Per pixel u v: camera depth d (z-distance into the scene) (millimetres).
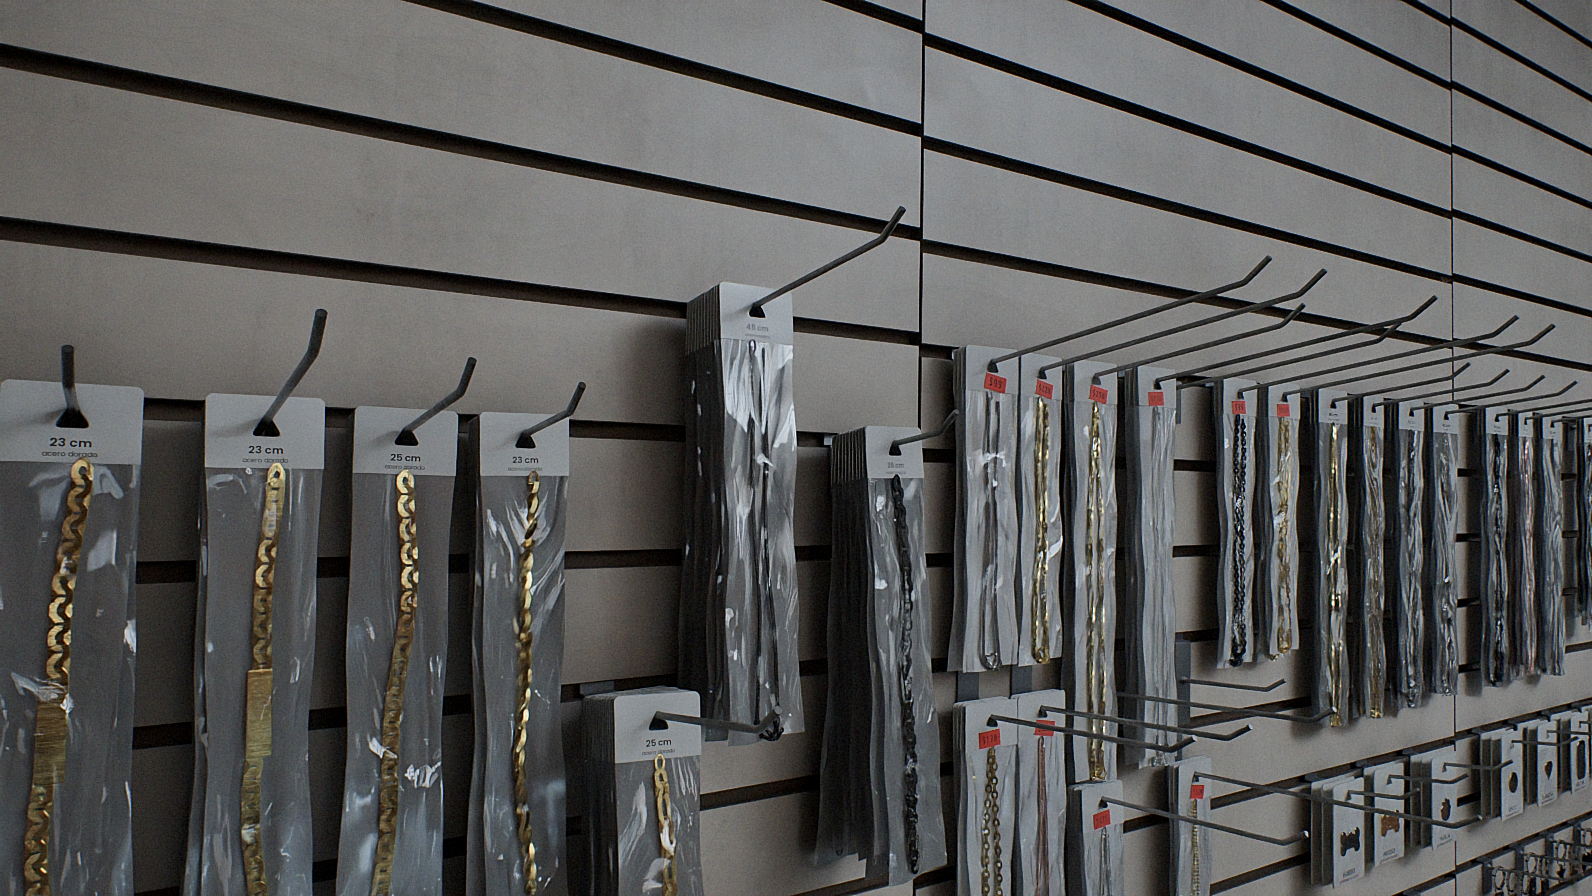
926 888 756
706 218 663
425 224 564
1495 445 1235
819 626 707
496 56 588
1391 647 1136
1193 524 942
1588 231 1463
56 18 474
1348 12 1110
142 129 492
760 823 677
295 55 530
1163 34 949
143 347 490
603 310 622
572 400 493
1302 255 1051
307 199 531
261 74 521
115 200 485
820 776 678
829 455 713
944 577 771
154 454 492
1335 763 1069
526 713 547
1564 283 1414
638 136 637
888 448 667
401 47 559
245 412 472
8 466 420
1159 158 924
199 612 461
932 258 770
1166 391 881
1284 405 978
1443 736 1199
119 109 487
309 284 531
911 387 757
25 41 467
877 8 750
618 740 536
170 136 498
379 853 510
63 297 473
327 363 535
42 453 426
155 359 493
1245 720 982
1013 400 774
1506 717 1291
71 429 432
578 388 488
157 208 495
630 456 630
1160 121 945
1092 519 826
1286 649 966
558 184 608
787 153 699
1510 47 1332
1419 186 1191
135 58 491
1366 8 1131
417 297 561
